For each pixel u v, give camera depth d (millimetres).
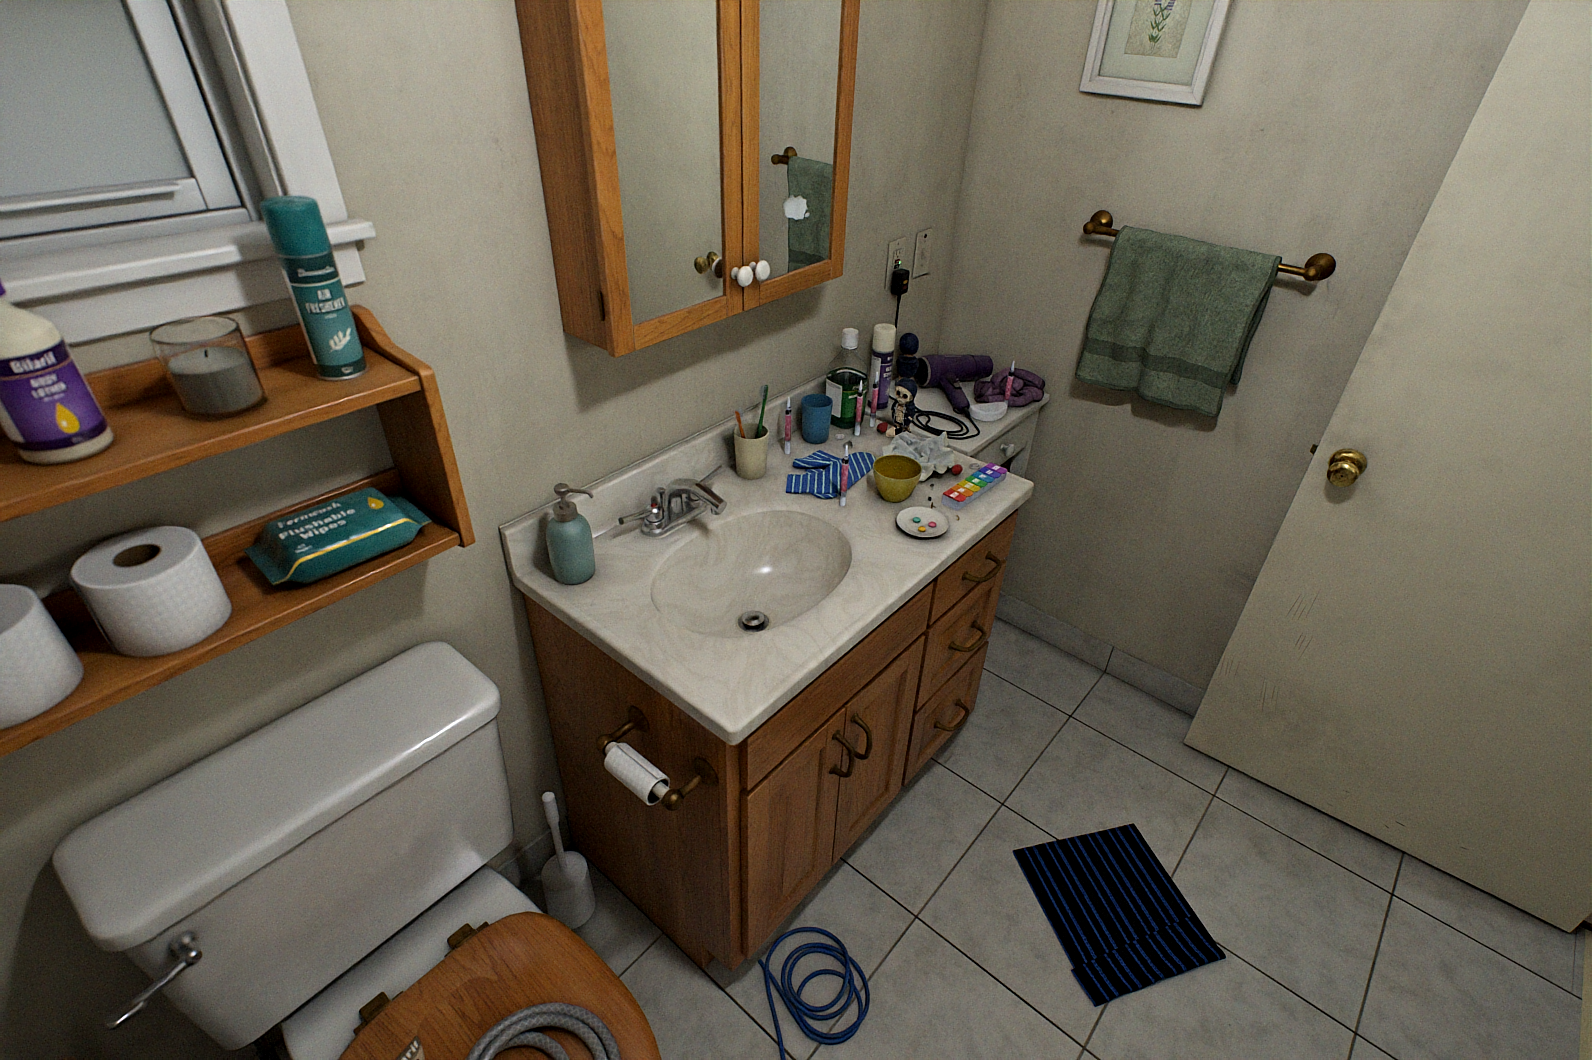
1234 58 1639
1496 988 1753
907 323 2182
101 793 1095
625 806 1609
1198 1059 1612
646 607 1392
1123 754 2212
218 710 1166
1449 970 1778
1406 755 1885
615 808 1650
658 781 1274
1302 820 2066
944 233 2145
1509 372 1474
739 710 1211
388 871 1258
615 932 1768
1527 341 1442
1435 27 1444
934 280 2201
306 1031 1246
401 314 1138
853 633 1357
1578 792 1710
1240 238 1760
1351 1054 1635
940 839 1979
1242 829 2037
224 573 1072
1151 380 1914
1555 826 1766
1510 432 1511
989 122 2002
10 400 783
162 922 996
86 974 1180
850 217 1815
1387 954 1799
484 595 1445
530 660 1597
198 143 953
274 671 1206
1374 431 1636
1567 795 1725
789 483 1726
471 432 1295
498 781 1365
